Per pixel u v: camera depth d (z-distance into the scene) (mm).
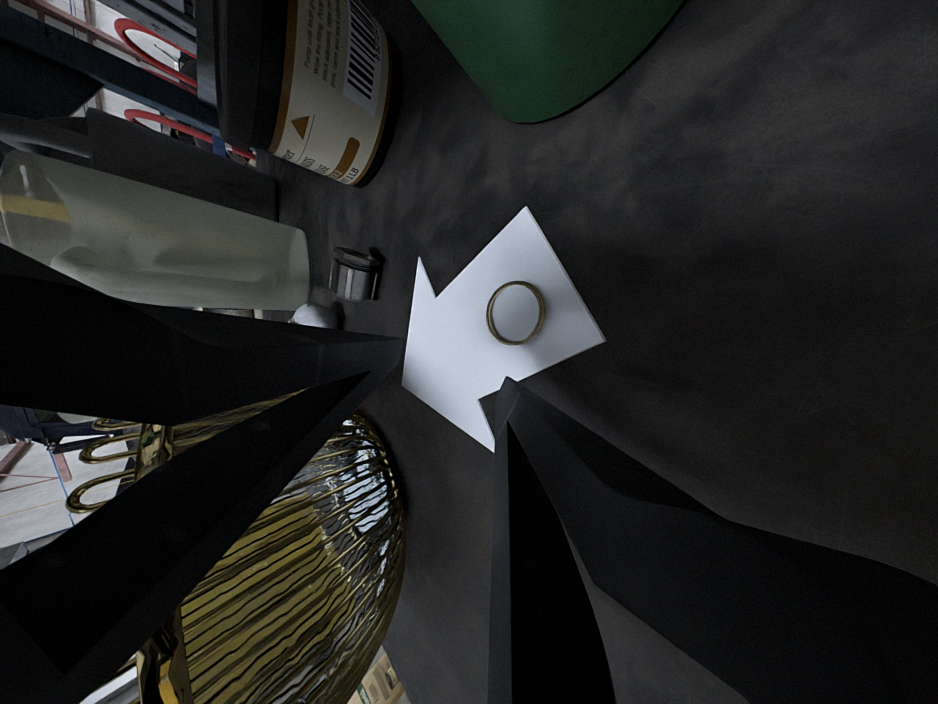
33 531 5319
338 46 119
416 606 193
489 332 117
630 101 73
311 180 277
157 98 379
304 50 111
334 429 59
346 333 59
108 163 268
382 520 134
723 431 65
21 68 297
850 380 51
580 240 86
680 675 76
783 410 58
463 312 128
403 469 187
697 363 68
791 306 56
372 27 131
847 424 51
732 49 58
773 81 54
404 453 184
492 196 110
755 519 62
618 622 88
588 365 88
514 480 53
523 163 99
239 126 122
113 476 81
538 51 65
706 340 66
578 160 84
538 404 56
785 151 54
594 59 67
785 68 52
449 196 129
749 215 59
